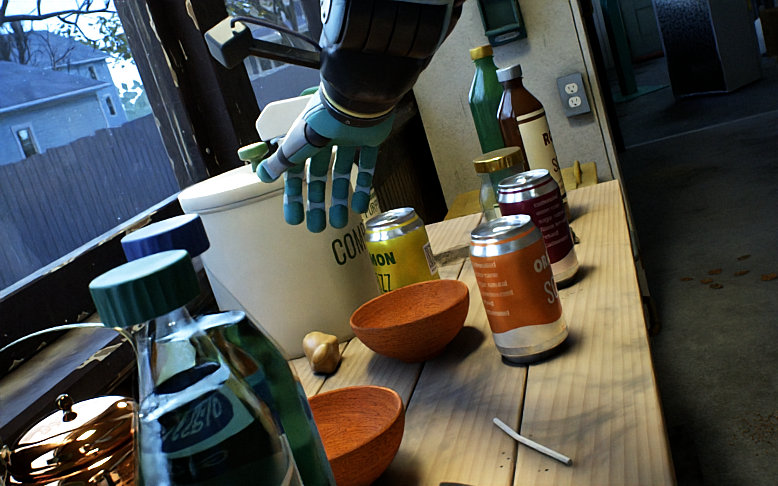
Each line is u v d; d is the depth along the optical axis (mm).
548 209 934
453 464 658
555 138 2653
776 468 1980
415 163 2799
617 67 7714
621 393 688
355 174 1312
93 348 960
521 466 627
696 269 3291
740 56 6499
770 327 2657
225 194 946
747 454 2063
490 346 858
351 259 999
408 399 797
